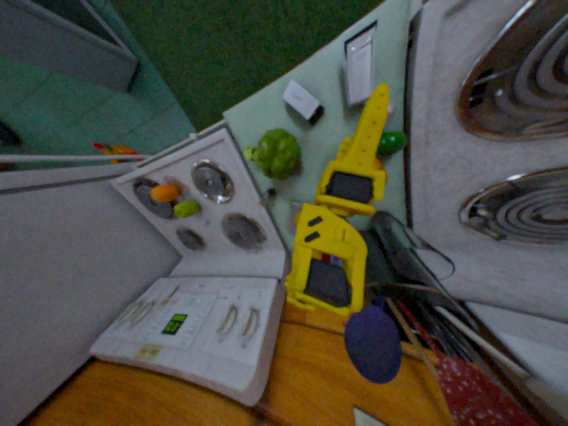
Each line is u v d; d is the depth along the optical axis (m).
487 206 0.312
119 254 0.628
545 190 0.270
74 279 0.550
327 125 0.315
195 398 0.383
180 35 1.098
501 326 0.260
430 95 0.251
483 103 0.259
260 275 0.506
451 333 0.283
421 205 0.330
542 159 0.264
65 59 1.122
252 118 0.353
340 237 0.097
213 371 0.333
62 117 1.806
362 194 0.094
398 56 0.247
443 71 0.239
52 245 0.532
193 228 0.650
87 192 0.600
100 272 0.588
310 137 0.336
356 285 0.094
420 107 0.257
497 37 0.219
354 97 0.249
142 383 0.459
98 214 0.607
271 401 0.329
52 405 0.532
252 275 0.520
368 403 0.293
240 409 0.340
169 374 0.449
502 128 0.261
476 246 0.348
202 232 0.647
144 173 0.544
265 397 0.336
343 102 0.289
